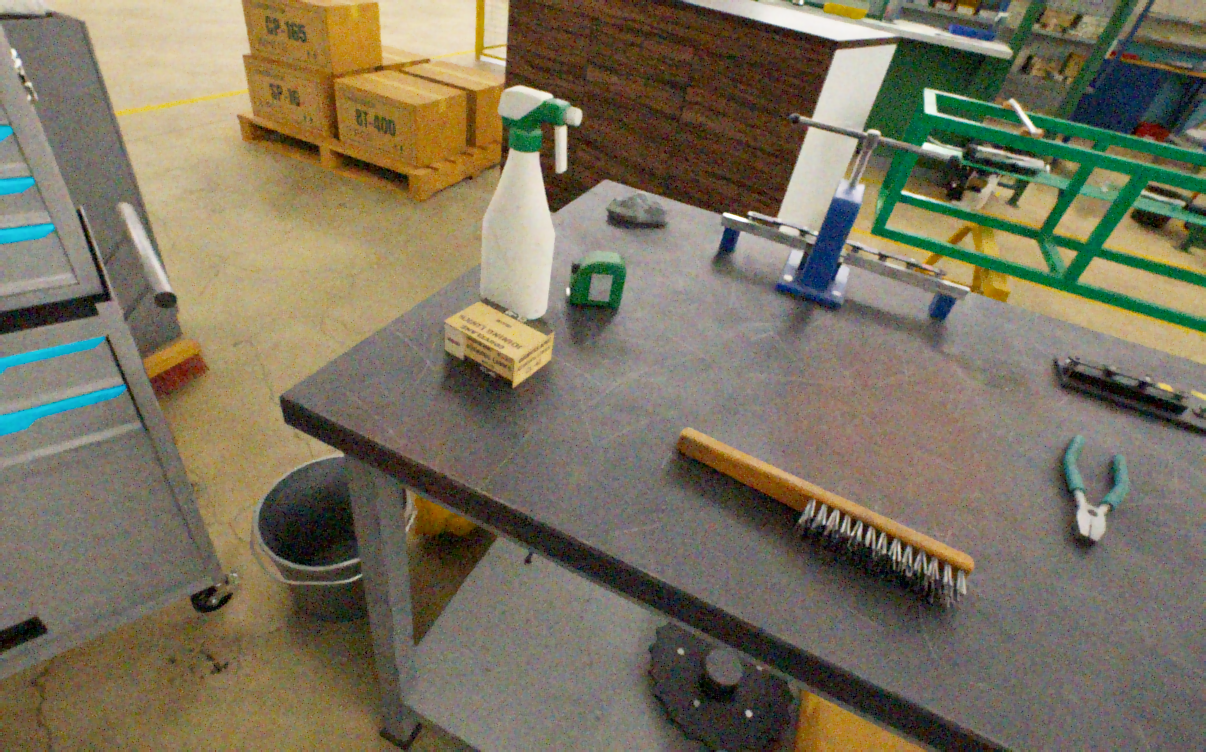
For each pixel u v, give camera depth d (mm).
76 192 1506
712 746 996
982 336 887
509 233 677
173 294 857
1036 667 465
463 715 1001
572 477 551
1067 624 501
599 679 1080
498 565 1234
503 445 570
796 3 4192
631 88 2338
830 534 541
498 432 583
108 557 1034
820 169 2279
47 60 1359
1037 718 432
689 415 645
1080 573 547
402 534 772
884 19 4219
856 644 458
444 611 1139
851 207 825
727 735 1013
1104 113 7072
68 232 794
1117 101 6971
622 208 1028
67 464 895
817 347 794
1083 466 674
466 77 3305
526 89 613
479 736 979
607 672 1092
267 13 2883
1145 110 6910
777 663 467
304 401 578
